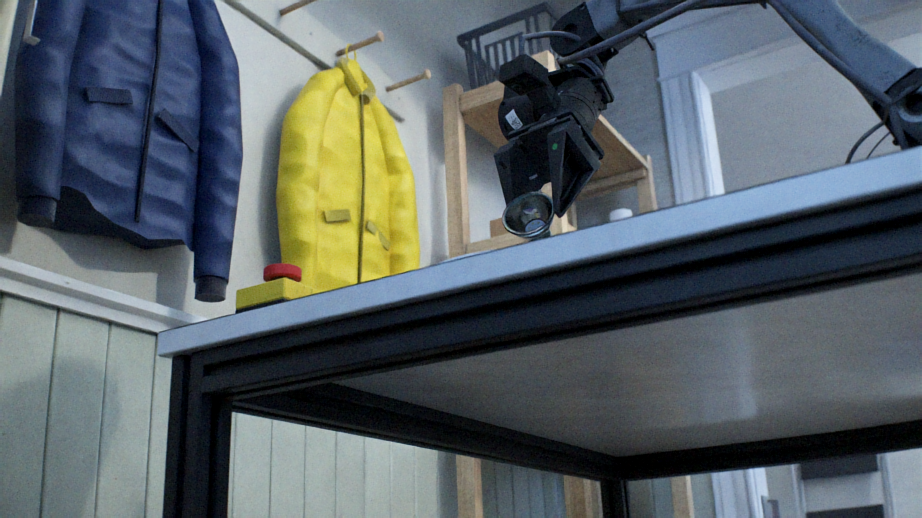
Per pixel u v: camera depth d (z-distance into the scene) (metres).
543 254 0.691
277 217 1.661
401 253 1.905
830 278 0.598
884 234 0.585
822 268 0.590
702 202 0.635
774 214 0.607
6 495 1.130
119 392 1.321
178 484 0.845
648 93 2.922
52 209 1.187
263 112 1.737
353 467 1.750
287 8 1.807
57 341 1.248
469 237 2.149
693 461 1.677
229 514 1.453
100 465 1.267
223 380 0.845
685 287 0.636
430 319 0.747
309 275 1.625
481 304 0.720
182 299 1.462
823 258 0.592
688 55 2.857
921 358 1.043
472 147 2.482
